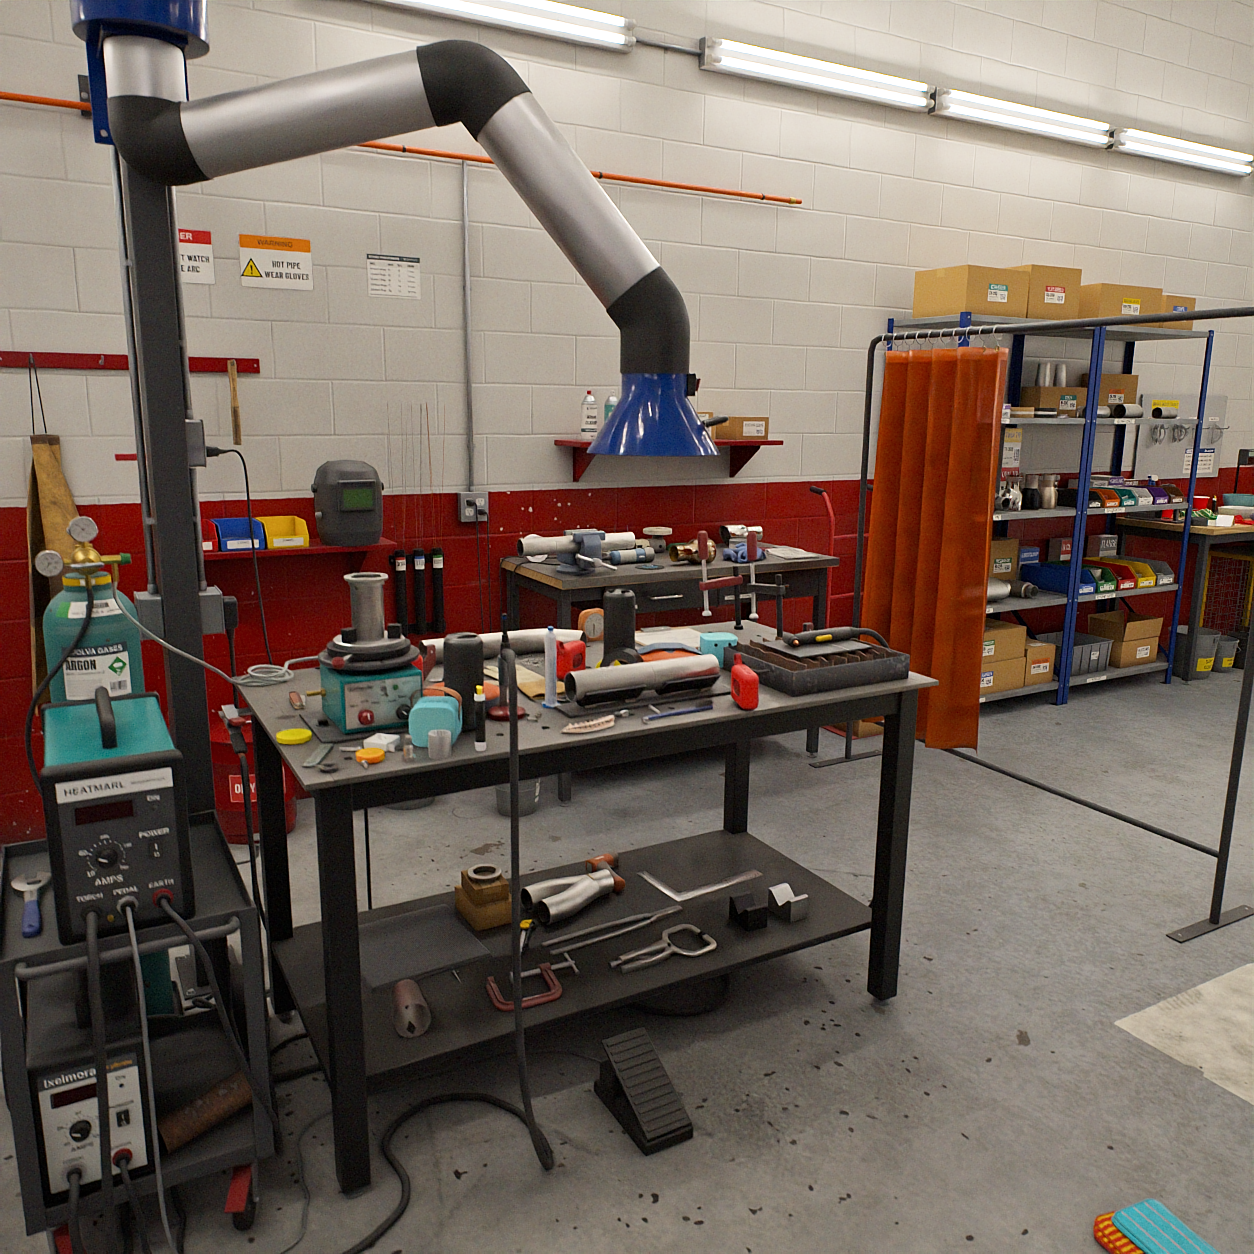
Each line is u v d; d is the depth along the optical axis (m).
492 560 4.221
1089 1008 2.674
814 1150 2.152
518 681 2.391
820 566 4.308
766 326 4.665
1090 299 5.117
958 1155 2.142
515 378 4.122
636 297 2.187
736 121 4.394
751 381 4.681
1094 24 5.309
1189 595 6.659
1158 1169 2.110
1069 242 5.517
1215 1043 2.533
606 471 4.403
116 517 3.511
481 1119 2.233
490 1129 2.203
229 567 3.722
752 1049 2.487
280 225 3.592
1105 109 5.462
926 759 4.555
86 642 2.077
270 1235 1.916
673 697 2.288
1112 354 5.855
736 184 4.452
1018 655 5.249
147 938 1.735
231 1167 1.916
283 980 2.558
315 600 3.896
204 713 2.583
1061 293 4.981
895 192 4.882
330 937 1.874
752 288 4.591
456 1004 2.272
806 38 4.487
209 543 3.453
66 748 1.765
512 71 2.123
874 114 4.738
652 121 4.205
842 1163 2.116
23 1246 1.885
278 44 3.483
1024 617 5.907
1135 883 3.384
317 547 3.620
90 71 2.206
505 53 3.862
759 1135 2.194
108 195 3.325
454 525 4.112
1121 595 5.507
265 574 3.788
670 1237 1.923
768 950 2.513
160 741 1.807
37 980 1.979
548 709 2.215
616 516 4.468
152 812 1.728
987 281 4.689
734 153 4.419
